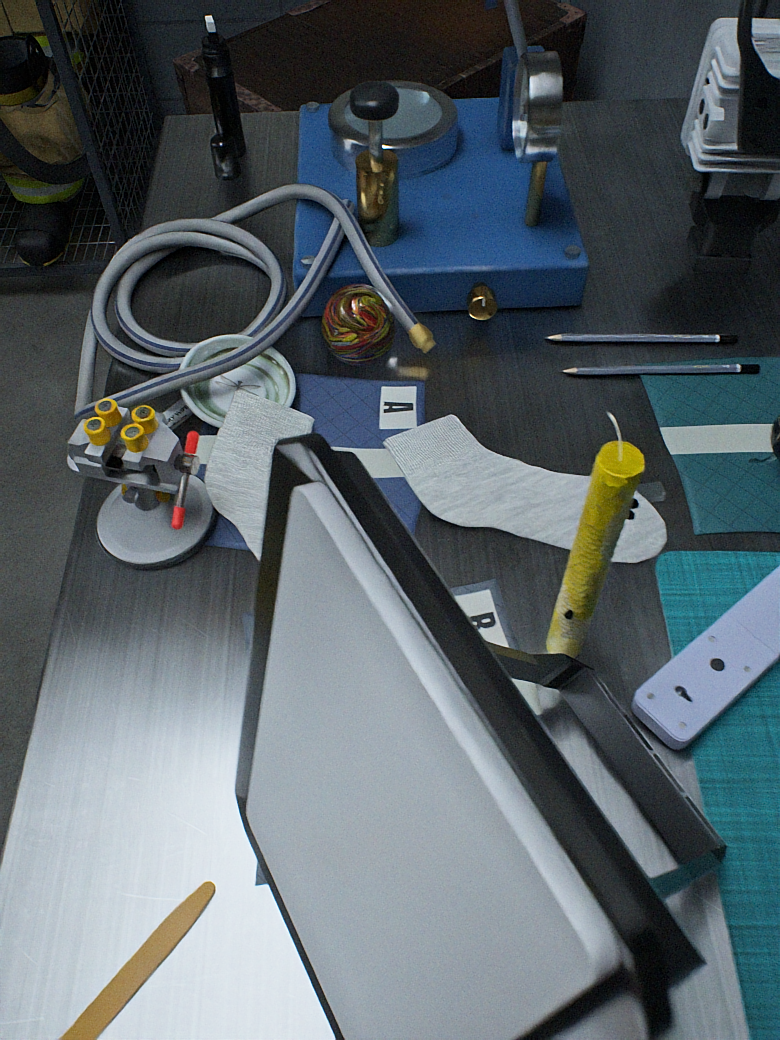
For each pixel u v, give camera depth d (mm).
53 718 564
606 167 942
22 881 504
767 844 509
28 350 2089
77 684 579
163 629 603
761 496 666
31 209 2063
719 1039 453
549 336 780
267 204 842
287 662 352
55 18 1635
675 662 557
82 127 1799
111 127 2457
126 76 2343
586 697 545
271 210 900
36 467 1866
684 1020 458
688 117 769
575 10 1636
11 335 2122
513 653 474
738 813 520
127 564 630
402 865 298
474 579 625
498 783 229
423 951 303
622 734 528
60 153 1951
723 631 569
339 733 319
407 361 762
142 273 830
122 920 491
